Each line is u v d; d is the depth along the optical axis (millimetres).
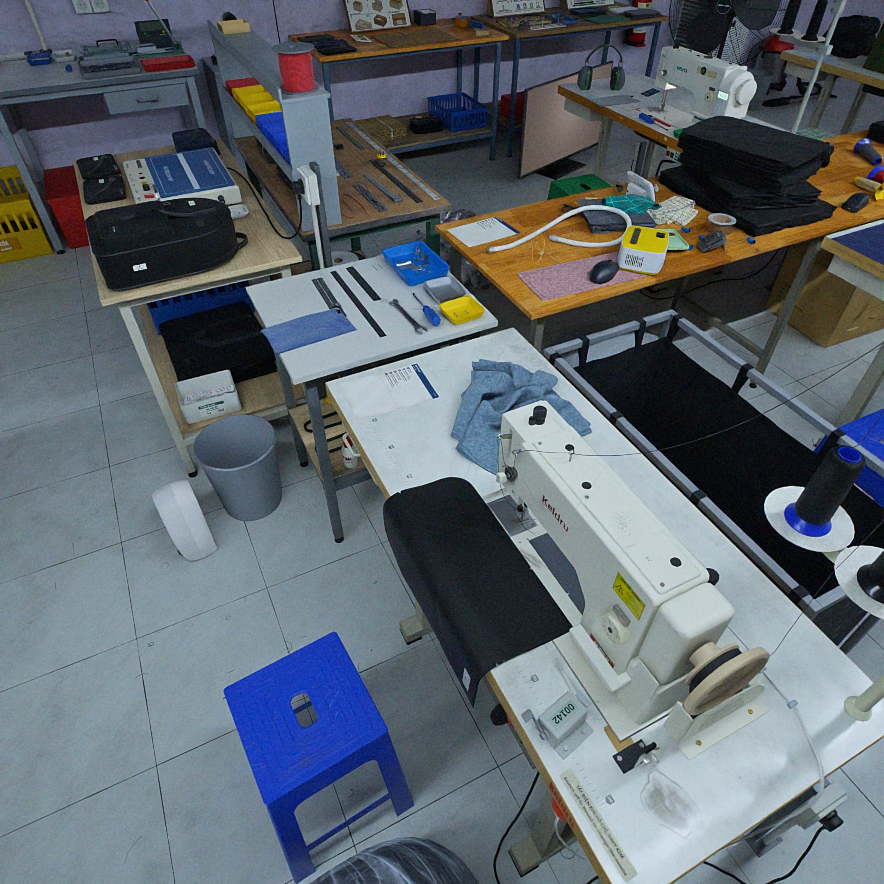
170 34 3443
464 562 1181
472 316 1758
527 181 4377
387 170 2456
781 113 5453
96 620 1937
